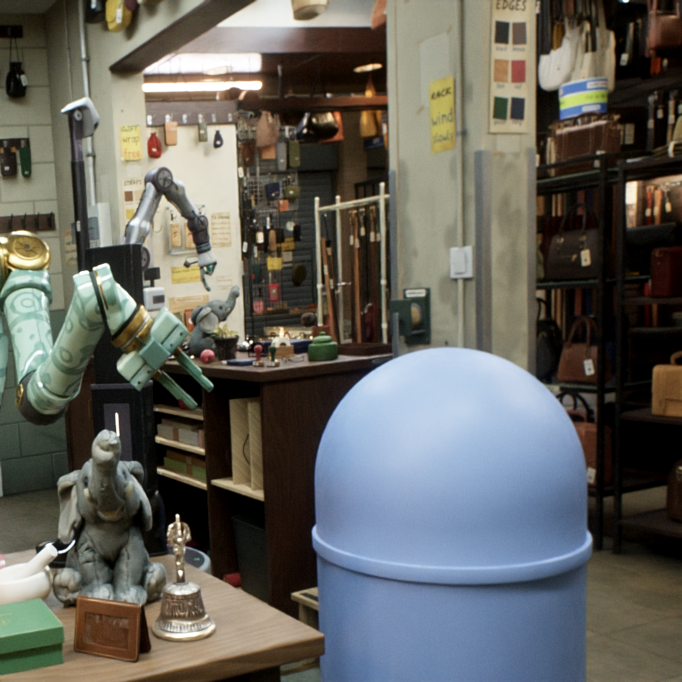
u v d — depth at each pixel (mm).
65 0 5541
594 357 3957
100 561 1402
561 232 4033
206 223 3503
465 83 2711
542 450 1469
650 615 3226
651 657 2899
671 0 5083
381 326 5624
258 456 3321
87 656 1233
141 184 5187
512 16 2656
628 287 6035
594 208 5422
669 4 5095
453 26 2730
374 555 1560
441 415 1500
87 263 3315
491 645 1489
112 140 5141
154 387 4067
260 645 1217
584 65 5404
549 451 1474
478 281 2747
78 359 1437
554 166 3967
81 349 1417
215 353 3803
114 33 4958
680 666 2820
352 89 7692
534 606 1483
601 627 3162
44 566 1403
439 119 2819
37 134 5997
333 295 5541
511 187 2726
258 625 1287
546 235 4419
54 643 1206
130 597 1374
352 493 1583
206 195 5957
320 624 1755
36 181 6030
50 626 1207
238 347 4065
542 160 4141
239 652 1201
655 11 5065
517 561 1468
